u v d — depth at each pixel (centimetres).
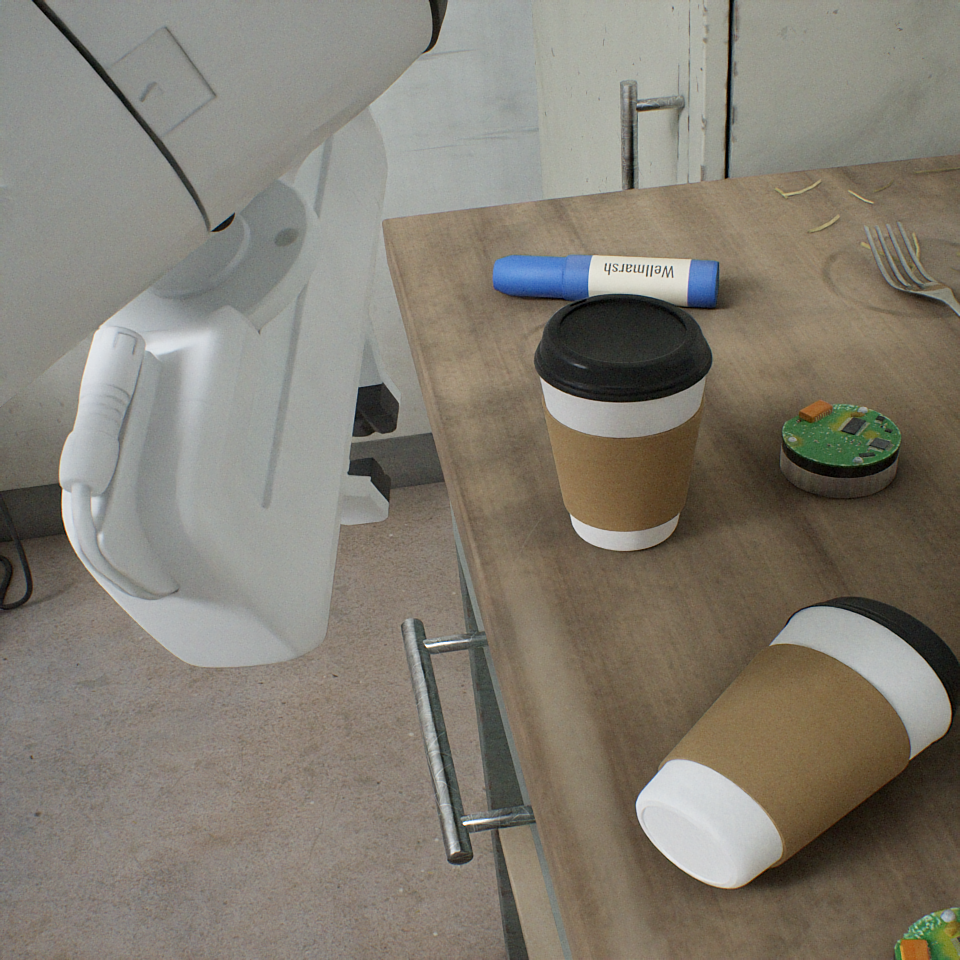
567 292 74.9
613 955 42.6
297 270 34.4
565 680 52.7
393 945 142.5
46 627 186.8
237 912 147.0
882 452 60.0
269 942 143.6
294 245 34.8
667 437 53.6
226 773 163.5
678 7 93.9
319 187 39.9
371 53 19.3
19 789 163.0
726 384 68.7
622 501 55.8
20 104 16.2
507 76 168.6
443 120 171.1
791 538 58.7
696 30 90.8
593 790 48.2
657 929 43.3
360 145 42.8
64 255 17.8
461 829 63.5
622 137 97.9
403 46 19.9
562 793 48.2
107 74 16.7
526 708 51.6
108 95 16.8
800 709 43.2
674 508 57.3
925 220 82.0
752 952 42.4
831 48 91.1
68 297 18.5
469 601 103.2
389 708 170.7
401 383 195.8
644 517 56.6
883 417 62.0
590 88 126.4
